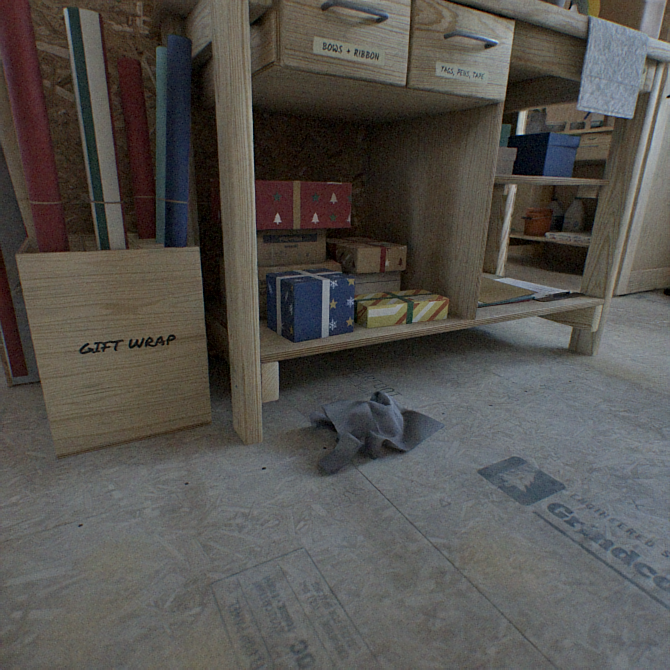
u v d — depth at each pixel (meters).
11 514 0.735
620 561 0.672
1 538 0.685
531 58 1.010
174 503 0.769
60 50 1.026
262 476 0.846
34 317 0.791
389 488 0.822
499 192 1.714
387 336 1.041
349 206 1.131
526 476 0.867
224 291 1.214
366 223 1.520
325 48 0.763
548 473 0.878
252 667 0.511
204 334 0.952
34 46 0.685
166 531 0.707
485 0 0.874
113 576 0.624
